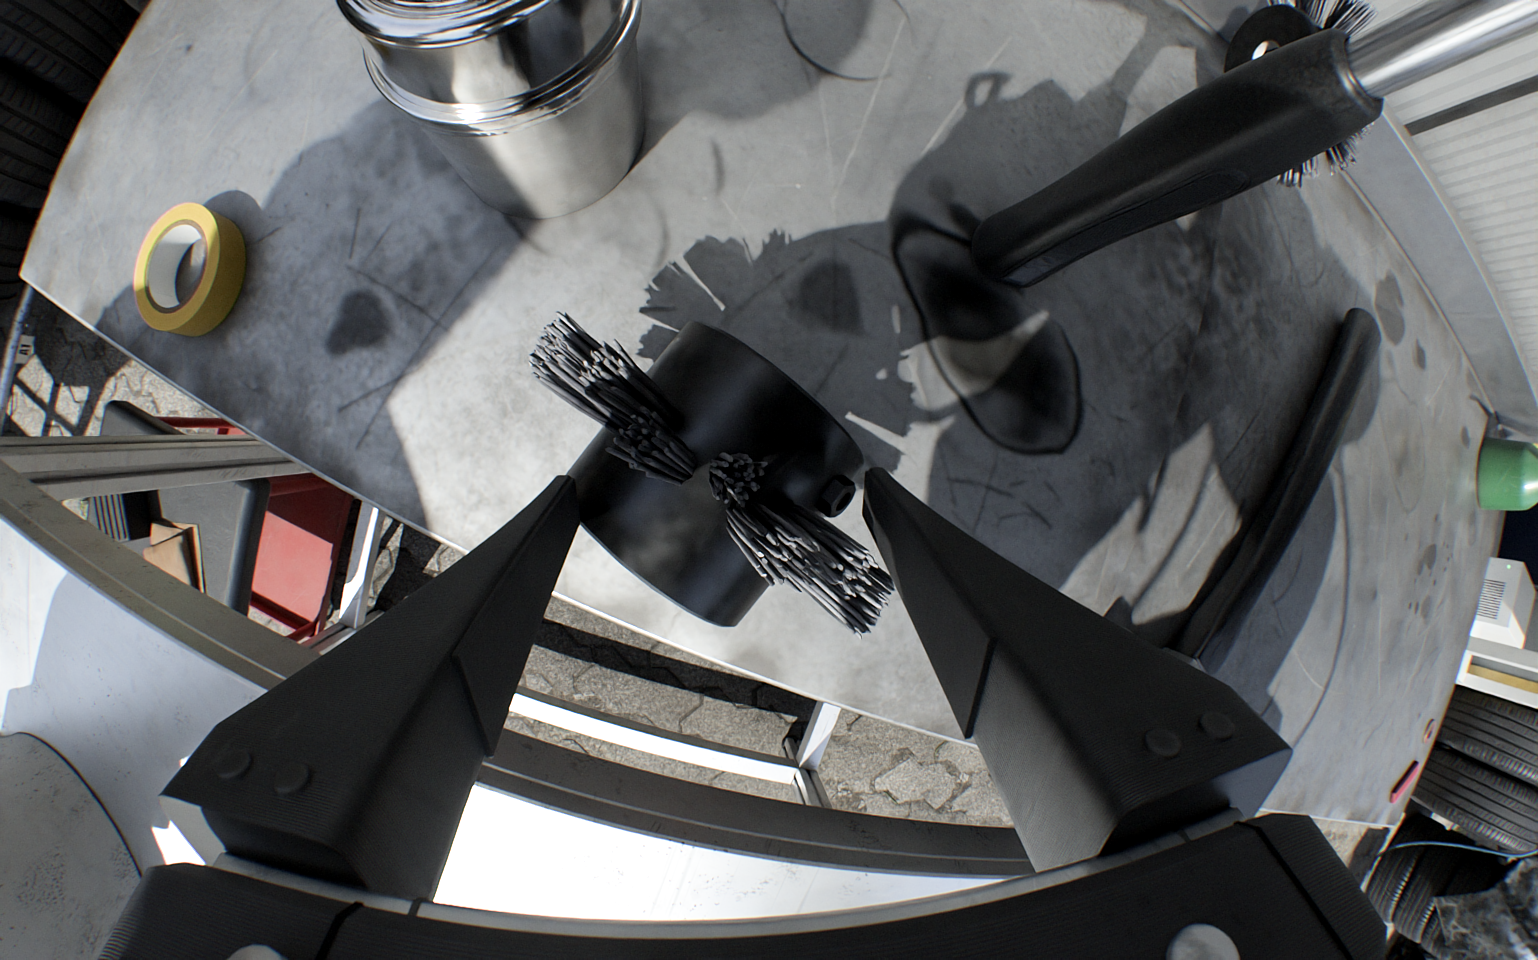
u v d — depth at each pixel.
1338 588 0.295
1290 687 0.290
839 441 0.145
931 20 0.238
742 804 0.256
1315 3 0.173
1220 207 0.267
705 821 0.233
